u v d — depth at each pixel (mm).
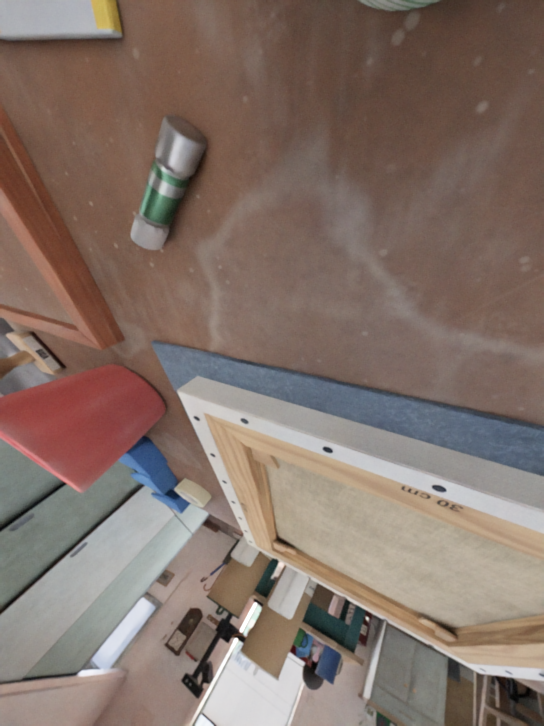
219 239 113
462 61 57
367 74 65
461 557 180
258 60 72
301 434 141
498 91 58
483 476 114
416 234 81
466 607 236
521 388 97
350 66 65
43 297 193
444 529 170
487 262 78
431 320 96
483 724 2091
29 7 84
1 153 122
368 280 96
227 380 174
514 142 61
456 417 113
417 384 116
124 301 175
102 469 207
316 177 83
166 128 81
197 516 3975
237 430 174
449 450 126
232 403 161
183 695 3444
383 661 3193
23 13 86
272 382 154
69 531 2212
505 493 107
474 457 122
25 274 182
